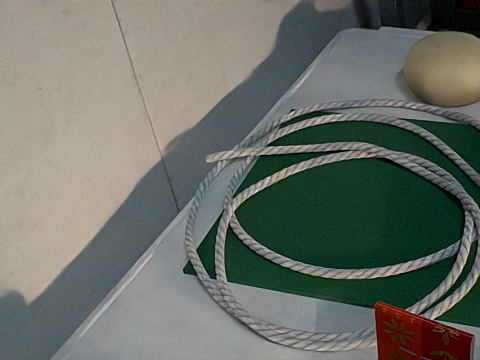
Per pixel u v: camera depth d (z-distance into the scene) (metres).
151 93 0.660
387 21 0.902
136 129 0.653
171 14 0.661
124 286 0.562
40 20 0.542
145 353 0.506
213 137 0.750
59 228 0.601
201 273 0.538
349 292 0.494
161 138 0.684
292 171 0.605
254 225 0.573
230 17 0.735
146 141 0.667
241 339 0.493
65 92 0.577
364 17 0.989
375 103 0.657
